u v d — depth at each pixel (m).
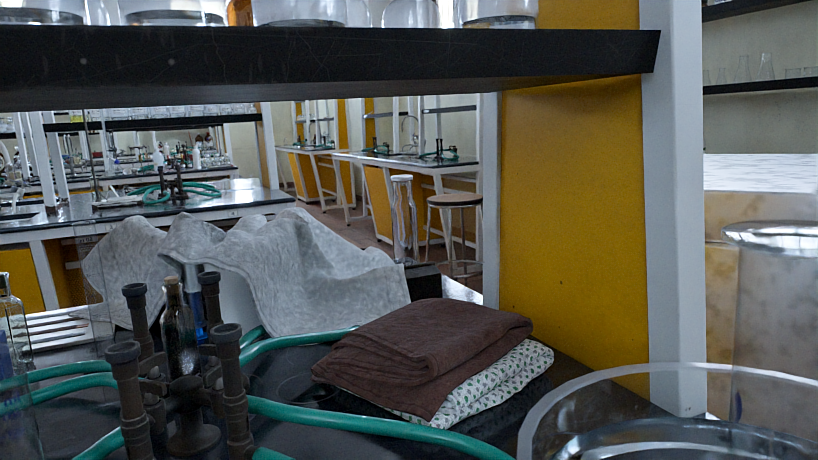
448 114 5.126
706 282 0.962
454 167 3.695
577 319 0.698
